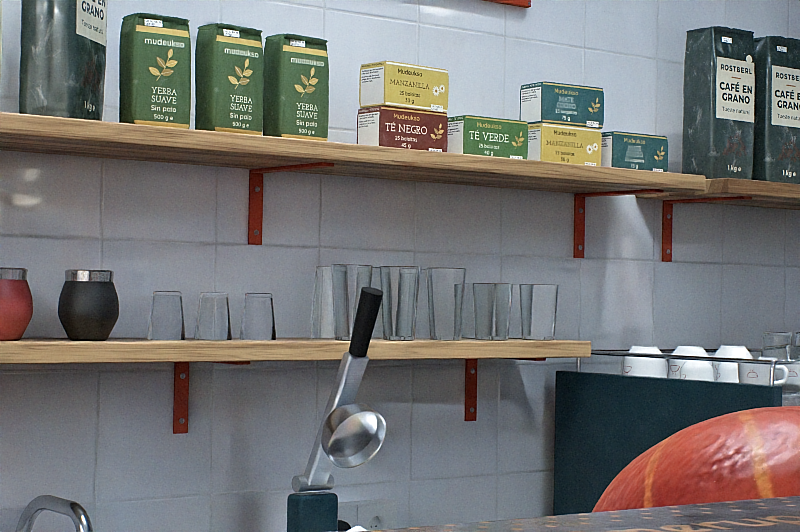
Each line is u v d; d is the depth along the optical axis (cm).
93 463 237.0
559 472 286.8
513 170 256.1
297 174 259.3
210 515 249.3
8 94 228.9
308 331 260.6
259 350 229.0
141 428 241.9
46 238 232.5
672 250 313.4
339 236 264.4
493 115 285.1
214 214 249.8
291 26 258.7
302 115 239.8
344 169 250.6
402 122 250.0
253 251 254.2
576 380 283.8
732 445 54.7
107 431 238.4
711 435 55.8
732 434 55.3
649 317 309.4
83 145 217.8
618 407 275.2
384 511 265.1
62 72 212.7
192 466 247.3
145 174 242.4
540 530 31.0
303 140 231.3
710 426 56.6
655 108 310.5
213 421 249.6
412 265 273.8
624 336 305.2
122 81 225.2
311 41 241.9
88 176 236.6
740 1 325.8
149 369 242.8
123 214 240.1
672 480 54.8
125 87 224.4
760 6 329.6
